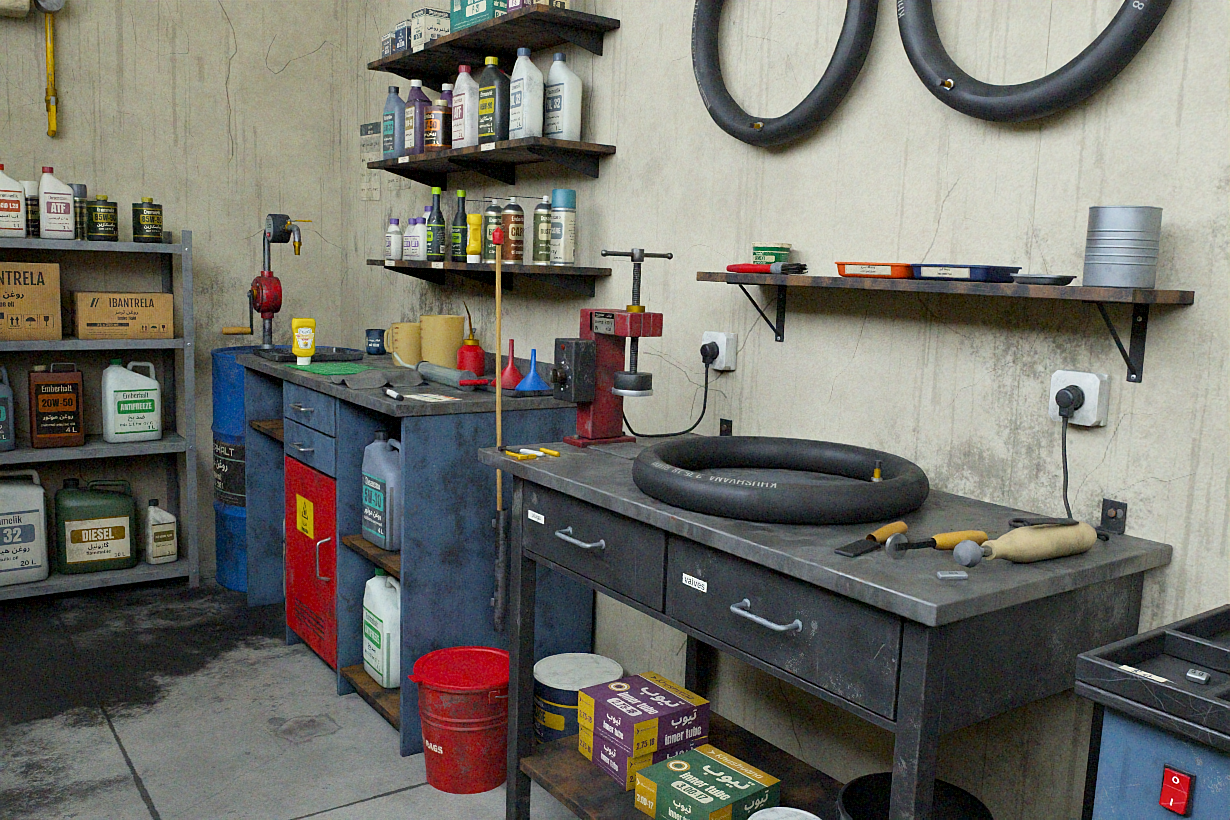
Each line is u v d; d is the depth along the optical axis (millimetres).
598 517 1909
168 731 2709
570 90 2729
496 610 2679
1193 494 1572
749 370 2366
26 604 3627
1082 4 1675
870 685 1395
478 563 2670
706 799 1930
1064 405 1669
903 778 1357
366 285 4179
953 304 1908
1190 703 885
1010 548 1430
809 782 2163
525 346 3177
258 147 4139
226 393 3780
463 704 2393
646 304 2669
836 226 2130
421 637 2603
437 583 2609
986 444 1866
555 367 2278
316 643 3096
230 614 3610
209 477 4199
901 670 1351
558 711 2612
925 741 1340
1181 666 1016
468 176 3423
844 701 1442
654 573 1778
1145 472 1631
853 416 2120
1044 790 1804
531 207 3107
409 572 2560
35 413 3565
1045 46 1732
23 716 2759
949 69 1808
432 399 2574
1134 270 1502
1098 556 1516
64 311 3815
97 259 3856
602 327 2228
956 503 1842
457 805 2396
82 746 2606
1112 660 988
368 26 4034
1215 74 1514
